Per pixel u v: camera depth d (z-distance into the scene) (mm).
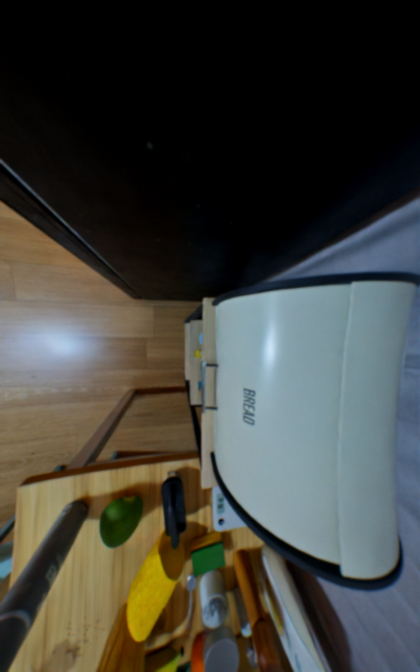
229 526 510
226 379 285
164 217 294
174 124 173
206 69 145
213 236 349
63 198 266
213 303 328
